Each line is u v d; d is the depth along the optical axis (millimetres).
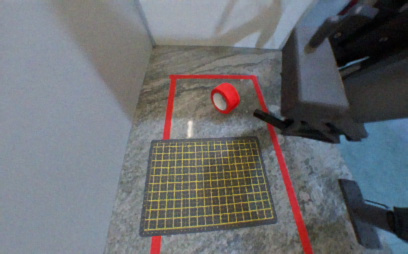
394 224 208
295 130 160
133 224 244
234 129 362
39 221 132
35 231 127
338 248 241
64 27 165
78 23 186
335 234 253
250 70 494
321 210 274
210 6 402
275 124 201
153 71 459
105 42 246
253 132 361
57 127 156
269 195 282
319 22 1163
